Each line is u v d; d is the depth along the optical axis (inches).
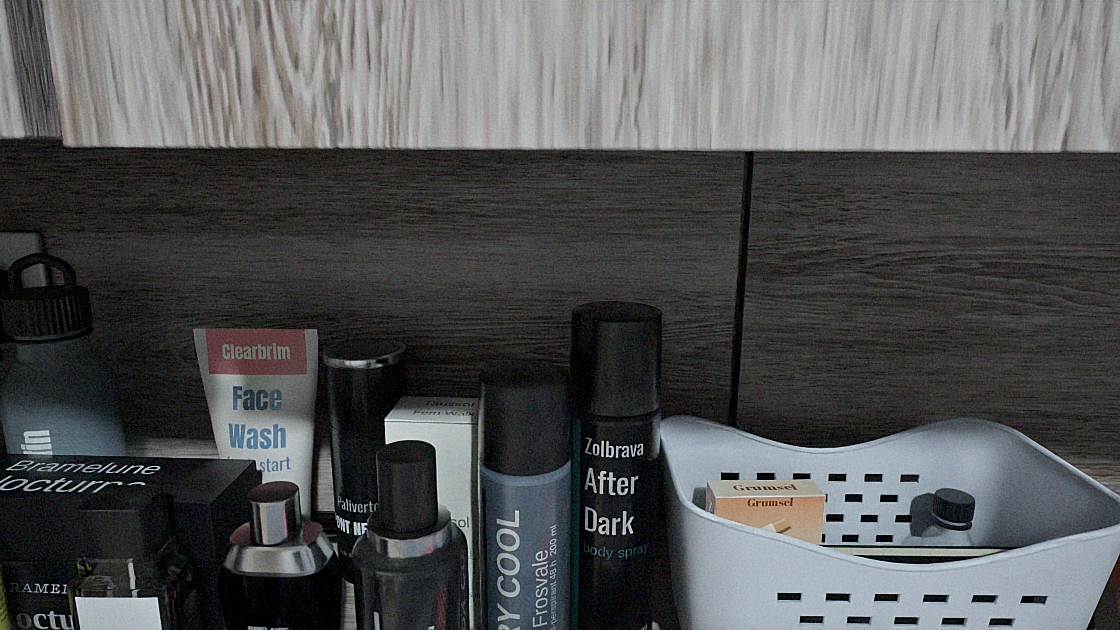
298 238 21.18
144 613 14.21
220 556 15.93
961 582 14.08
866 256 20.79
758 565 14.01
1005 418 21.77
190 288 21.62
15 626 16.40
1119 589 16.17
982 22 6.55
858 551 14.82
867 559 13.97
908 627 14.48
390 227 21.02
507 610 15.32
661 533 22.32
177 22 6.76
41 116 7.29
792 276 20.99
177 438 22.75
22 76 7.03
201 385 22.32
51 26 6.81
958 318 21.12
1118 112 6.69
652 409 15.66
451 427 16.84
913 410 21.80
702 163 20.34
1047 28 6.55
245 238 21.23
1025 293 20.90
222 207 21.04
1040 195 20.26
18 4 6.97
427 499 14.06
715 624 14.77
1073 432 21.81
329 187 20.81
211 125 6.97
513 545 14.93
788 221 20.63
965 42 6.59
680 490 14.90
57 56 6.87
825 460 19.27
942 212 20.44
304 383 18.98
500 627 15.50
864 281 20.96
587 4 6.62
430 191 20.75
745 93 6.75
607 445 15.50
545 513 14.86
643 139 6.88
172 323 21.89
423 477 13.89
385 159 20.58
